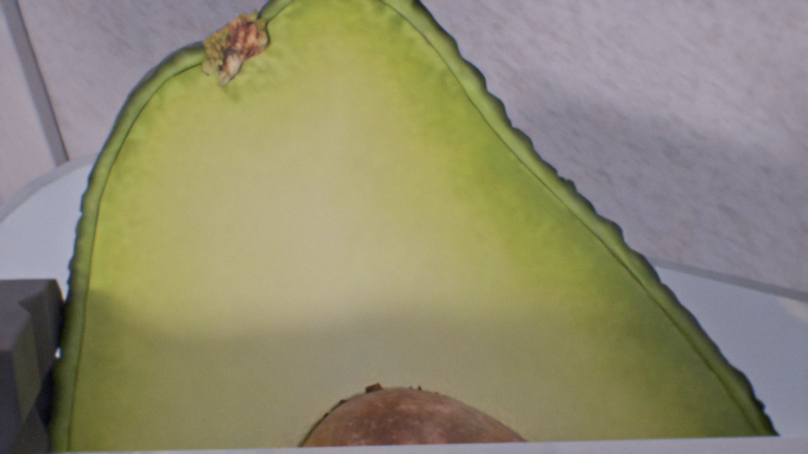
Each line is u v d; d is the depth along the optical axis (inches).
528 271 6.14
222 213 6.18
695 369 6.02
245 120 6.33
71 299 6.04
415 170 6.27
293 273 6.11
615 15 22.08
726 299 14.26
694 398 5.98
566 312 6.09
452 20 24.64
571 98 24.21
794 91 20.94
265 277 6.10
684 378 6.01
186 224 6.16
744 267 24.68
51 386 6.05
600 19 22.35
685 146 23.31
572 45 23.20
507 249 6.17
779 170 22.36
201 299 6.06
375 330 6.04
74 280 6.07
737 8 20.44
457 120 6.35
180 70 6.39
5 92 37.45
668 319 6.09
